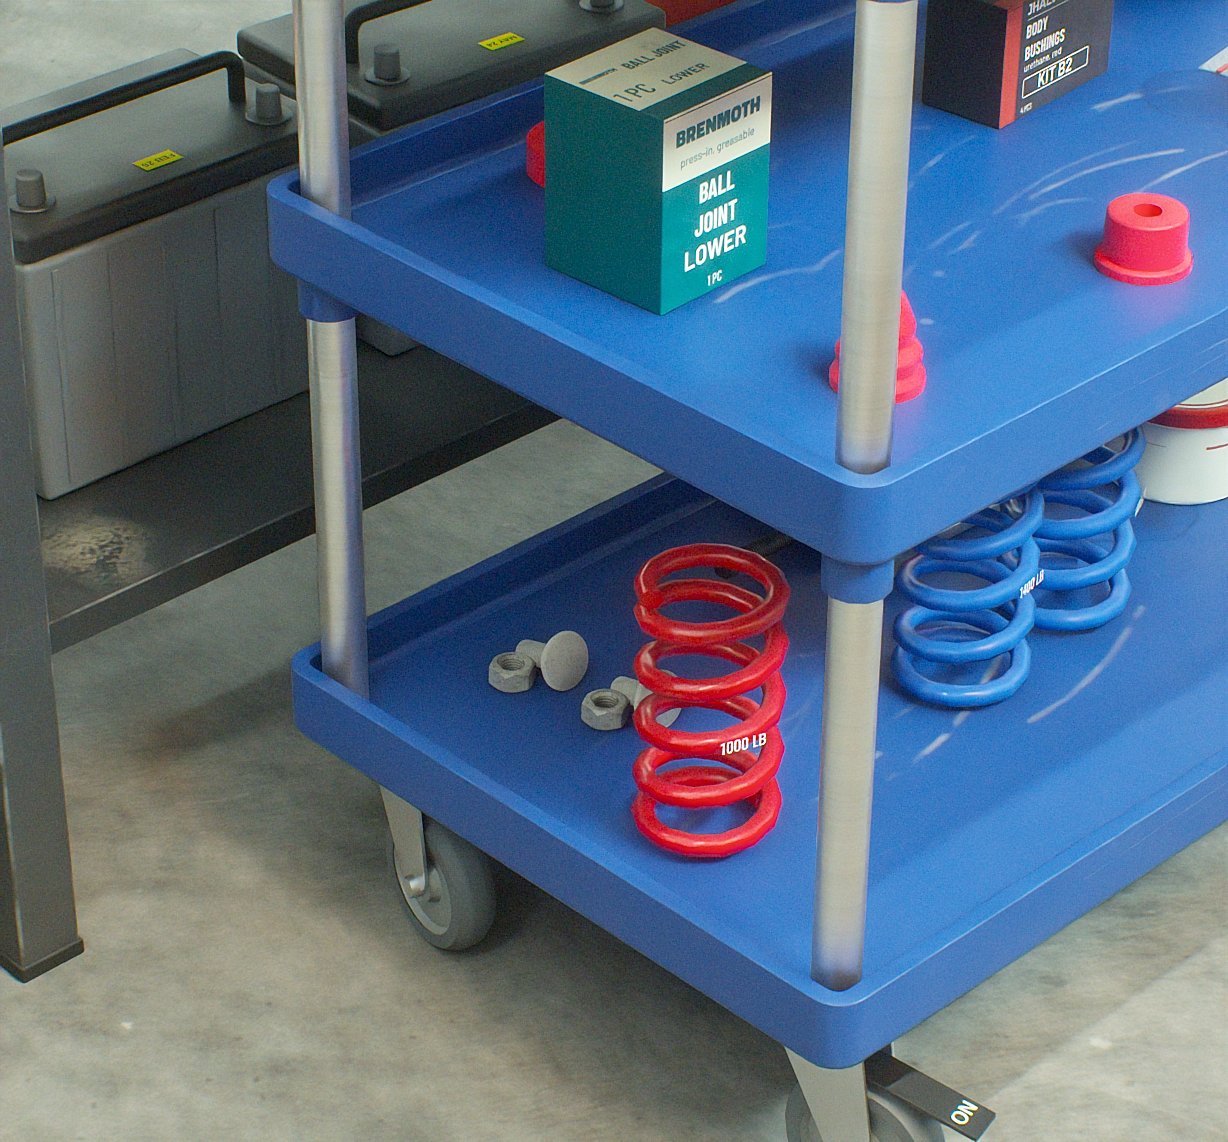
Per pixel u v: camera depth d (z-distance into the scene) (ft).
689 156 6.221
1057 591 7.568
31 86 11.138
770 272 6.489
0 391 6.589
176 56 7.977
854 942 6.224
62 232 7.252
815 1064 6.302
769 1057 7.087
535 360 6.123
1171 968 7.343
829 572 5.811
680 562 6.605
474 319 6.210
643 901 6.497
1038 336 6.282
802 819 6.846
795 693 7.222
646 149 6.187
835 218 6.685
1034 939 6.576
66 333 7.369
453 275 6.255
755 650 6.720
